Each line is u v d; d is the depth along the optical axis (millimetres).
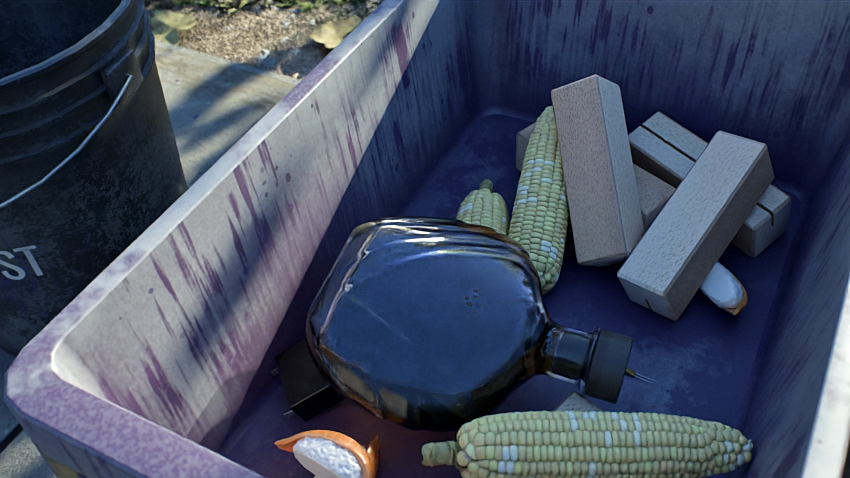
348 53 641
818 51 695
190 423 572
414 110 752
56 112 711
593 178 681
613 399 558
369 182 710
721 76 746
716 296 659
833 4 670
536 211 688
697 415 612
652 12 743
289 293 642
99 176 780
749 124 760
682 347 655
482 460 507
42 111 703
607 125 681
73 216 785
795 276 660
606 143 676
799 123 737
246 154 562
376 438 596
